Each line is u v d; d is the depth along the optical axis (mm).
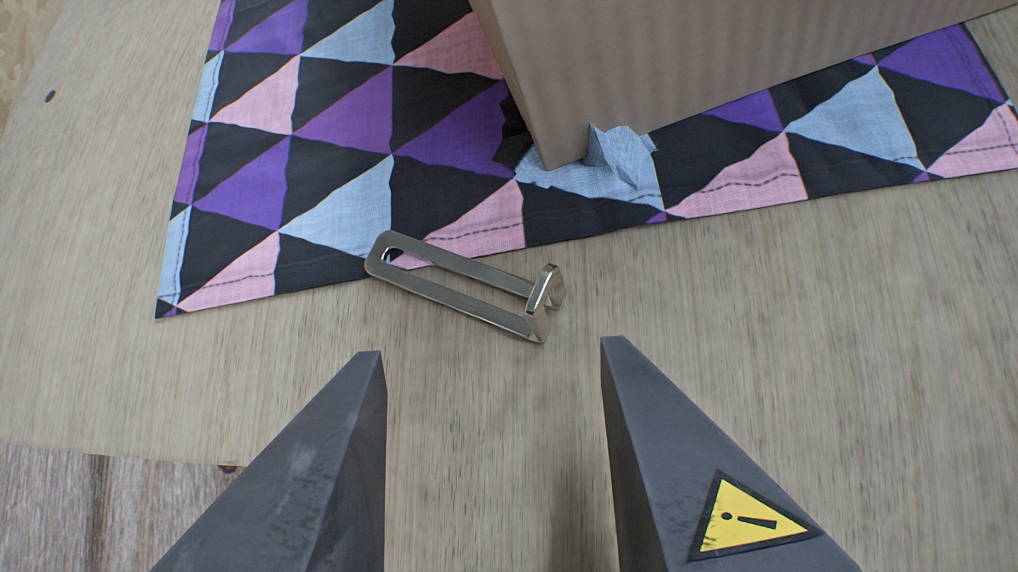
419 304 184
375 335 184
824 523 135
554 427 161
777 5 148
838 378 147
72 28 315
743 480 88
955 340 141
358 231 198
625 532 109
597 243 178
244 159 224
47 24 330
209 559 79
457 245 186
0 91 298
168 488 179
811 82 178
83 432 198
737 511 82
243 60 248
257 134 227
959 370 138
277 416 182
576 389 163
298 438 107
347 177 207
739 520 80
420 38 225
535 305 146
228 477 176
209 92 246
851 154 166
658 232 174
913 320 147
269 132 226
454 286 183
